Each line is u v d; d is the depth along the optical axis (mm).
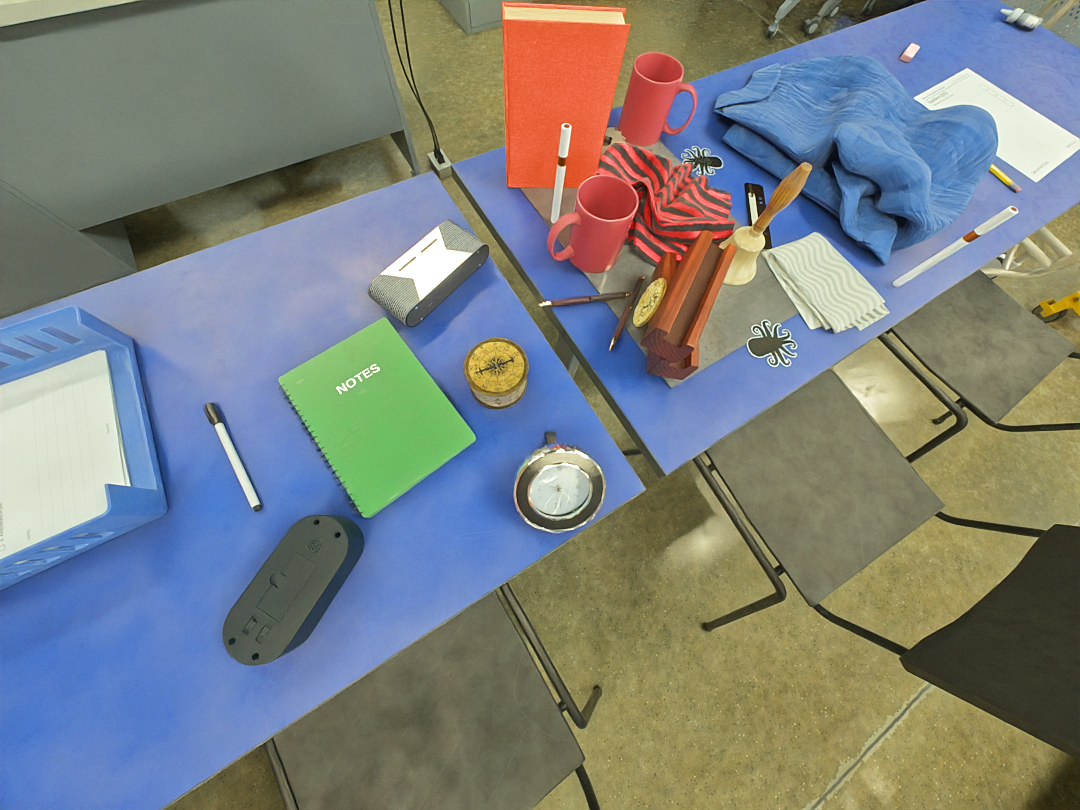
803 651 1036
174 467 403
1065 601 512
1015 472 1272
